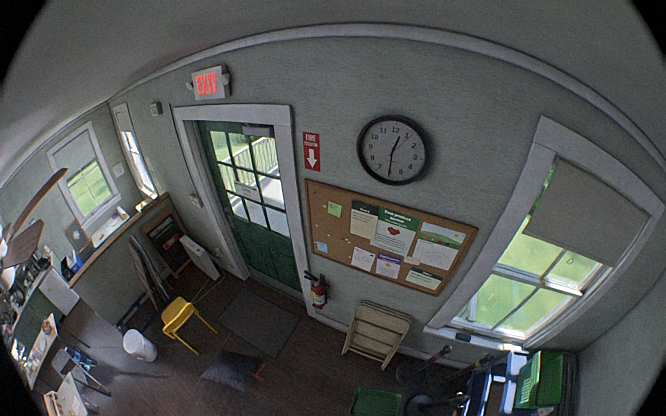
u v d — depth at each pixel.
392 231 1.120
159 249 2.309
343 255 1.414
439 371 1.763
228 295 2.487
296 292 2.396
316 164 1.096
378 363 1.925
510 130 0.611
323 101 0.880
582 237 0.613
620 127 0.298
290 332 2.183
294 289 2.368
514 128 0.599
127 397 1.085
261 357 1.932
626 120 0.250
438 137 0.765
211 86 1.017
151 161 2.167
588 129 0.415
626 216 0.404
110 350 1.457
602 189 0.466
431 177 0.873
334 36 0.686
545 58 0.348
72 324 1.397
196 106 1.196
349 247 1.341
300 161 1.131
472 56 0.534
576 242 0.643
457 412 1.387
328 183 1.137
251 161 1.461
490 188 0.771
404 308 1.510
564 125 0.476
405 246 1.140
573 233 0.637
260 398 1.578
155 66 0.887
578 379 0.685
